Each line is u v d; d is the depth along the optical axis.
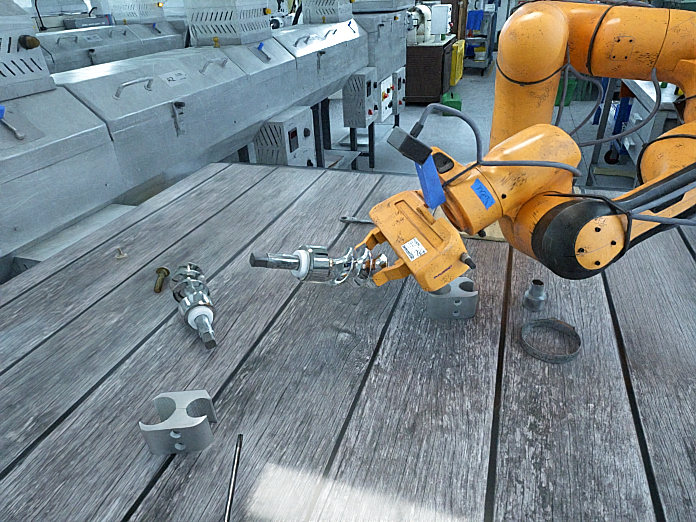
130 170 1.296
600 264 0.552
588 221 0.537
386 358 0.624
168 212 1.083
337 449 0.505
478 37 7.212
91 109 1.195
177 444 0.508
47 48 2.586
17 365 0.648
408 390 0.573
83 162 1.148
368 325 0.686
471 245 0.879
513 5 11.474
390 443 0.508
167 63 1.515
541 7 0.729
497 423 0.524
